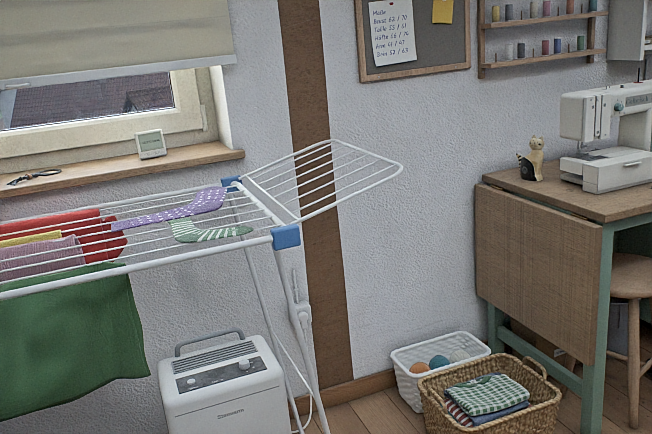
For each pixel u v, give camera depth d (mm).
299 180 1861
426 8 1852
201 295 1846
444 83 1957
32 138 1724
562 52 2093
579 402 2017
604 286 1682
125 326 1221
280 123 1793
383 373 2164
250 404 1466
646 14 1993
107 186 1661
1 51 1466
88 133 1774
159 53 1598
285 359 2015
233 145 1759
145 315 1798
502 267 2022
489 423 1675
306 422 2051
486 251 2094
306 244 1929
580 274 1672
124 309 1207
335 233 1956
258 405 1475
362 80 1834
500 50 2001
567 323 1765
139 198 1625
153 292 1789
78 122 1765
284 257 1914
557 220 1718
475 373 1988
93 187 1648
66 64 1525
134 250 1735
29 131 1719
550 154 2193
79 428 1817
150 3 1559
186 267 1805
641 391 2042
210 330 1888
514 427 1723
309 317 1955
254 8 1677
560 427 1908
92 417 1823
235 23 1670
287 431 1529
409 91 1919
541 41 2050
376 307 2093
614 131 2275
